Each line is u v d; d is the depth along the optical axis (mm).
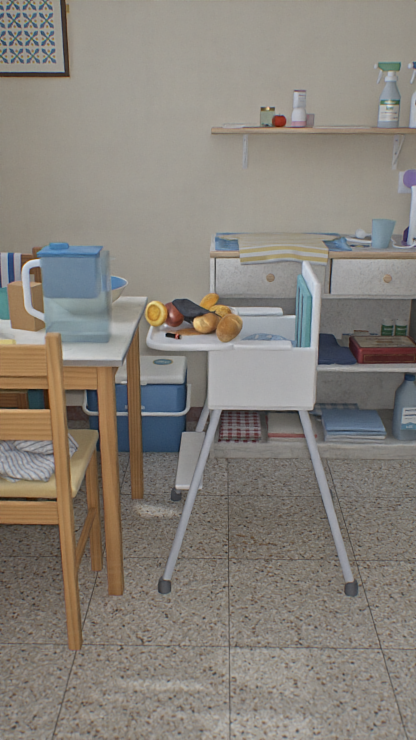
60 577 2213
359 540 2405
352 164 2938
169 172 2962
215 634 1974
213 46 2802
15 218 3036
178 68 2831
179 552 2339
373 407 3267
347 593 2132
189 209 3010
